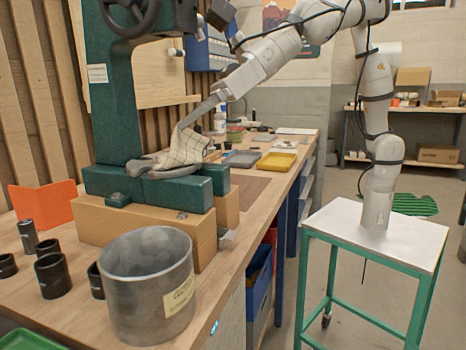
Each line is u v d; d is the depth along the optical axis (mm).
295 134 1752
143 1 421
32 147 806
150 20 397
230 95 496
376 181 882
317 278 1765
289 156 1200
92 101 547
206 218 483
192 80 1607
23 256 541
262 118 2109
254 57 493
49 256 445
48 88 816
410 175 3656
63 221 667
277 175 995
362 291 1643
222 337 747
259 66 499
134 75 1094
